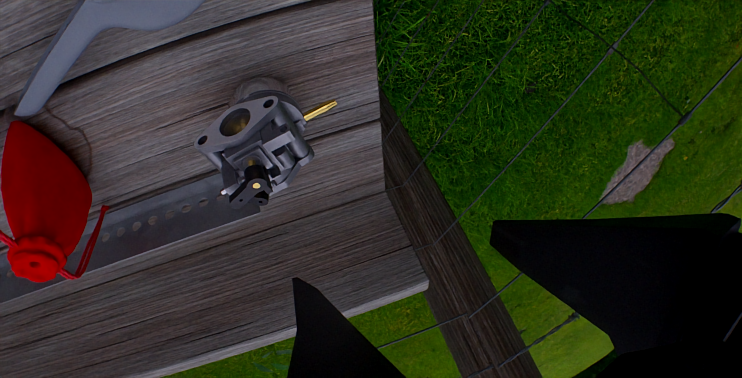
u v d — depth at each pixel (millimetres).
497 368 540
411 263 379
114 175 289
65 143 251
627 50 1638
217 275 380
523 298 4026
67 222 229
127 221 326
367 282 370
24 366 320
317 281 373
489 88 1476
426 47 1291
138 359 330
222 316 355
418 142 1604
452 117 1567
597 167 2388
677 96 2120
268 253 392
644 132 2294
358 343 69
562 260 133
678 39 1695
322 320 82
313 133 337
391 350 3668
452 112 1550
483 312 589
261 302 362
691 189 3633
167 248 377
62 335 342
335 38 277
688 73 1988
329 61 290
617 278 118
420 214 698
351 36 280
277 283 373
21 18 179
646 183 3008
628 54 1658
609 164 2415
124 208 317
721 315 97
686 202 3905
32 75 195
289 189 378
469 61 1404
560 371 17358
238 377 2928
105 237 333
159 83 250
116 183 296
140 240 313
